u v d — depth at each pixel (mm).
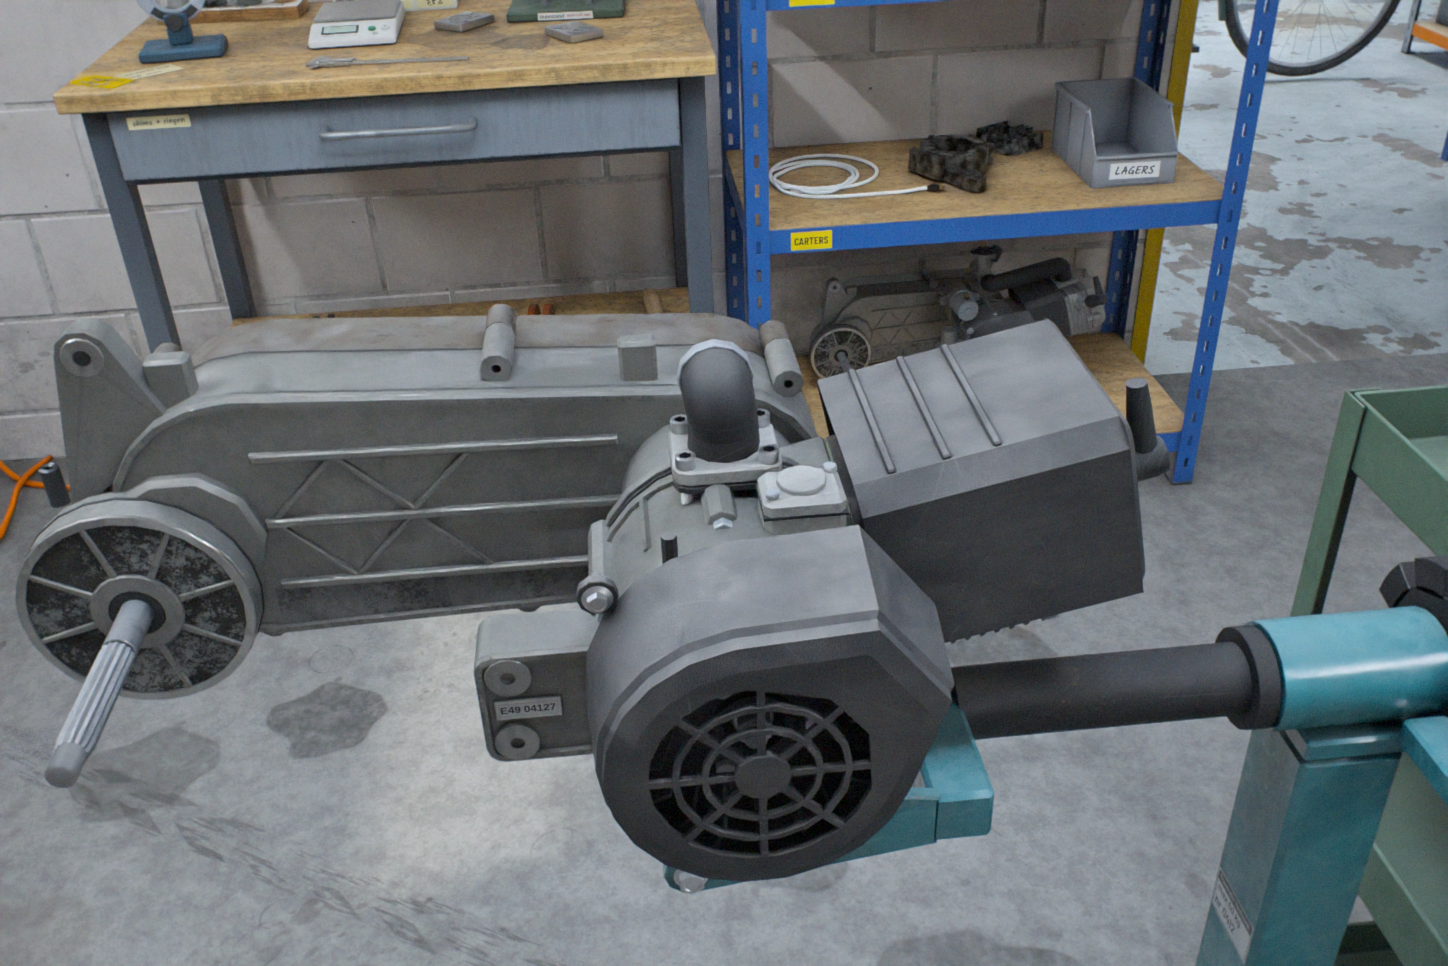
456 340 731
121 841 1865
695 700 510
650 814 539
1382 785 745
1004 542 591
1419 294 3268
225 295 2653
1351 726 733
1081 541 595
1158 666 713
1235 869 828
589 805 1892
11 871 1824
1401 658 707
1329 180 3982
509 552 727
